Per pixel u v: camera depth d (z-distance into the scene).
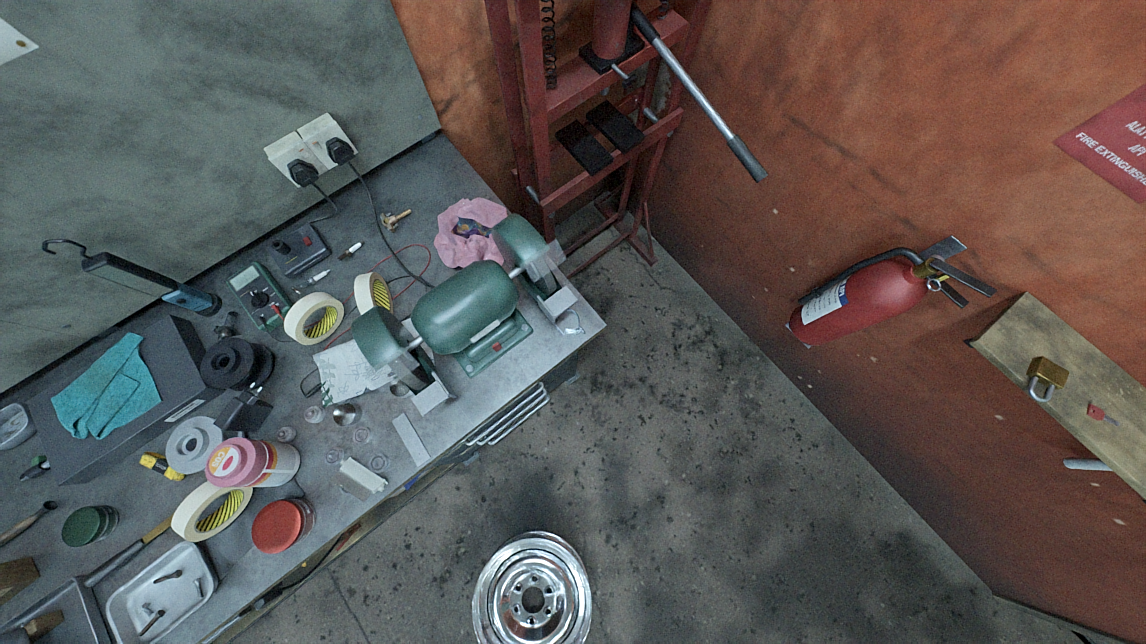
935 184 0.828
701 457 1.645
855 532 1.556
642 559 1.537
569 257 1.922
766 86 0.998
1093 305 0.739
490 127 1.179
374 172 1.009
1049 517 1.094
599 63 0.869
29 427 0.808
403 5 0.781
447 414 0.829
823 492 1.600
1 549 0.763
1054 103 0.626
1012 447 1.055
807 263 1.244
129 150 0.650
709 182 1.382
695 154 1.354
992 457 1.126
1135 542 0.944
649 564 1.532
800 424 1.679
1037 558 1.217
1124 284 0.688
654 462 1.641
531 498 1.606
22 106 0.541
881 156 0.880
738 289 1.632
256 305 0.862
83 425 0.764
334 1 0.670
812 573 1.517
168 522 0.767
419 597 1.508
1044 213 0.716
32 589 0.743
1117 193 0.630
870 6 0.737
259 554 0.756
